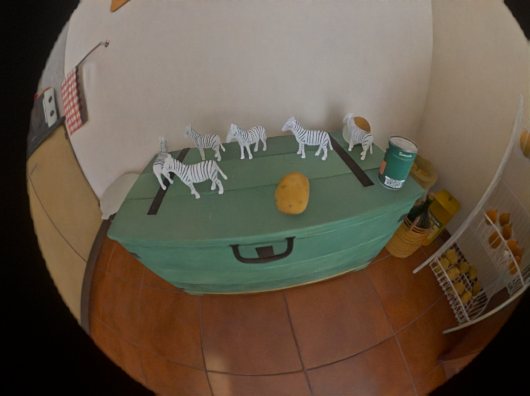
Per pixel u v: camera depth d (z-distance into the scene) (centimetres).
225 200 33.0
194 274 34.6
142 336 19.0
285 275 42.9
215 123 58.6
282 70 53.4
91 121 35.7
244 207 31.6
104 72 28.8
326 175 40.0
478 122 40.1
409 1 37.8
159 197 31.9
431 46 52.8
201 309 43.6
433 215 54.3
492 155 34.0
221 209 30.9
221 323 40.3
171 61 40.7
